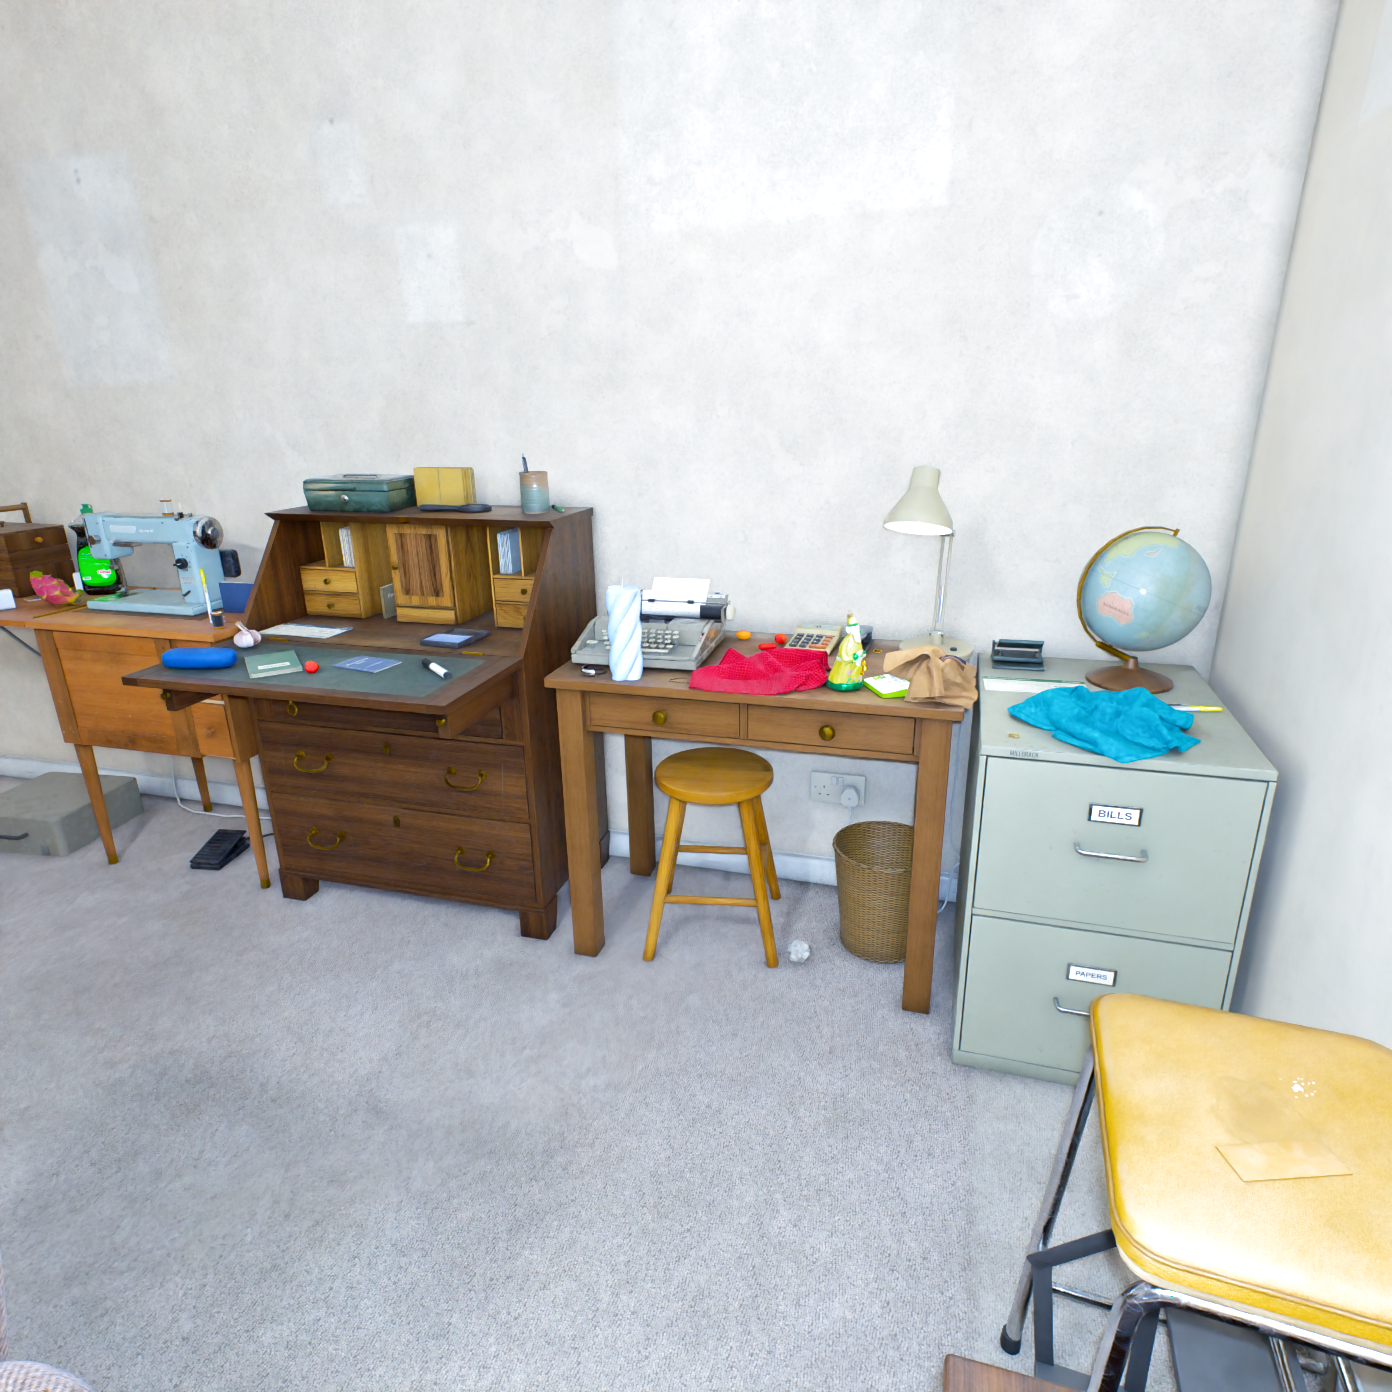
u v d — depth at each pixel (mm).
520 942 2260
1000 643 2019
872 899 2085
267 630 2285
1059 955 1688
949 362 1998
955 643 2087
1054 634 2120
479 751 2141
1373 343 1364
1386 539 1267
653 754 2535
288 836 2408
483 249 2216
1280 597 1651
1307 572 1536
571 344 2228
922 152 1888
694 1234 1474
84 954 2252
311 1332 1337
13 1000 2088
